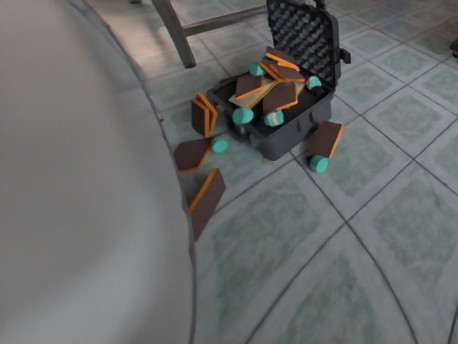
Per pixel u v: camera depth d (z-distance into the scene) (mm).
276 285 694
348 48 1650
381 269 705
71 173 54
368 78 1391
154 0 1252
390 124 1122
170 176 731
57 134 62
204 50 1598
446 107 1218
